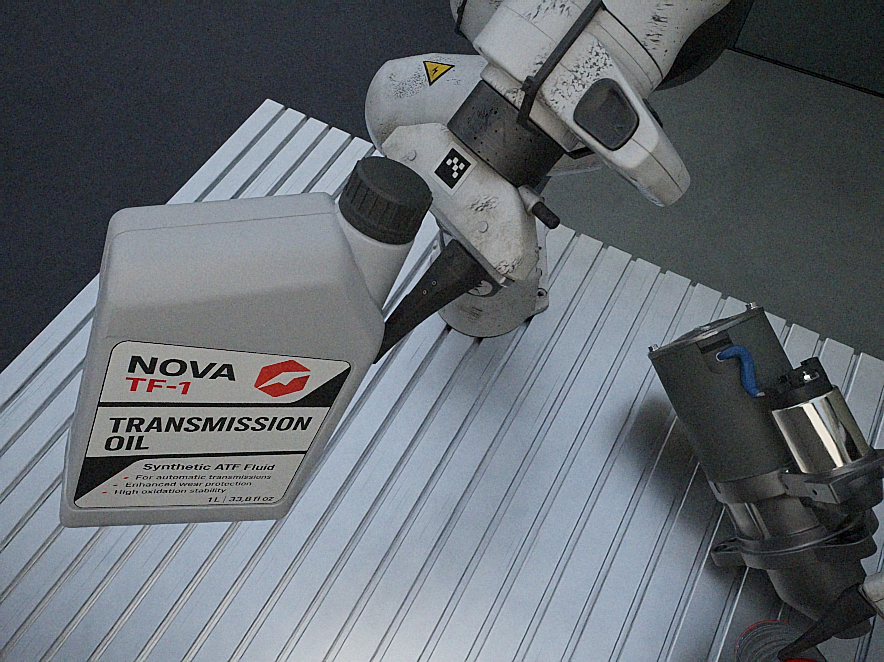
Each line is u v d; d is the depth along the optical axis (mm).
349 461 841
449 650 738
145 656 752
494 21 326
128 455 359
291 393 362
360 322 336
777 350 698
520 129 331
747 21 2403
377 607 760
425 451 846
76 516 384
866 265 2048
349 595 766
